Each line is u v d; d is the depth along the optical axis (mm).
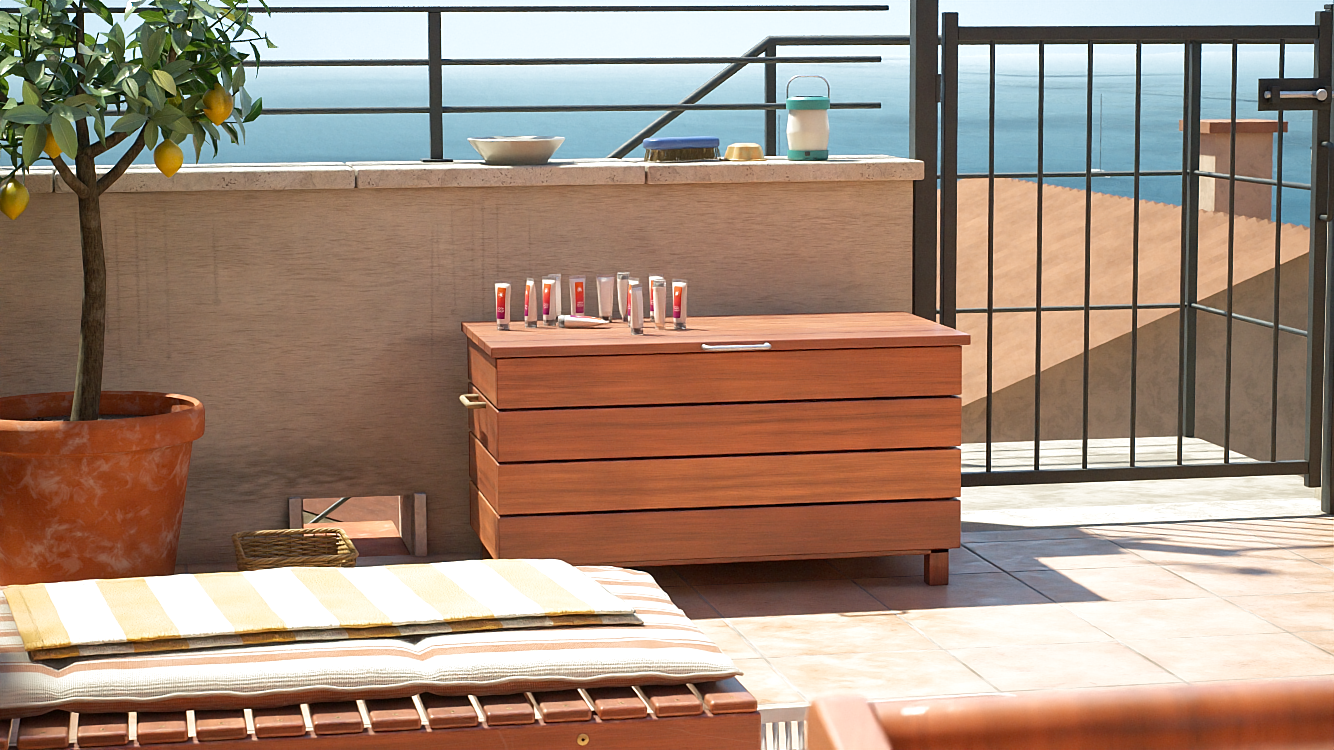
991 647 4788
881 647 4792
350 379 5606
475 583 3349
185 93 5320
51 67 4893
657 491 5180
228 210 5519
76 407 5178
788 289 5759
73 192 5432
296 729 2950
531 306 5397
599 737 3016
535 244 5646
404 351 5621
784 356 5196
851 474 5249
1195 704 976
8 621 3235
